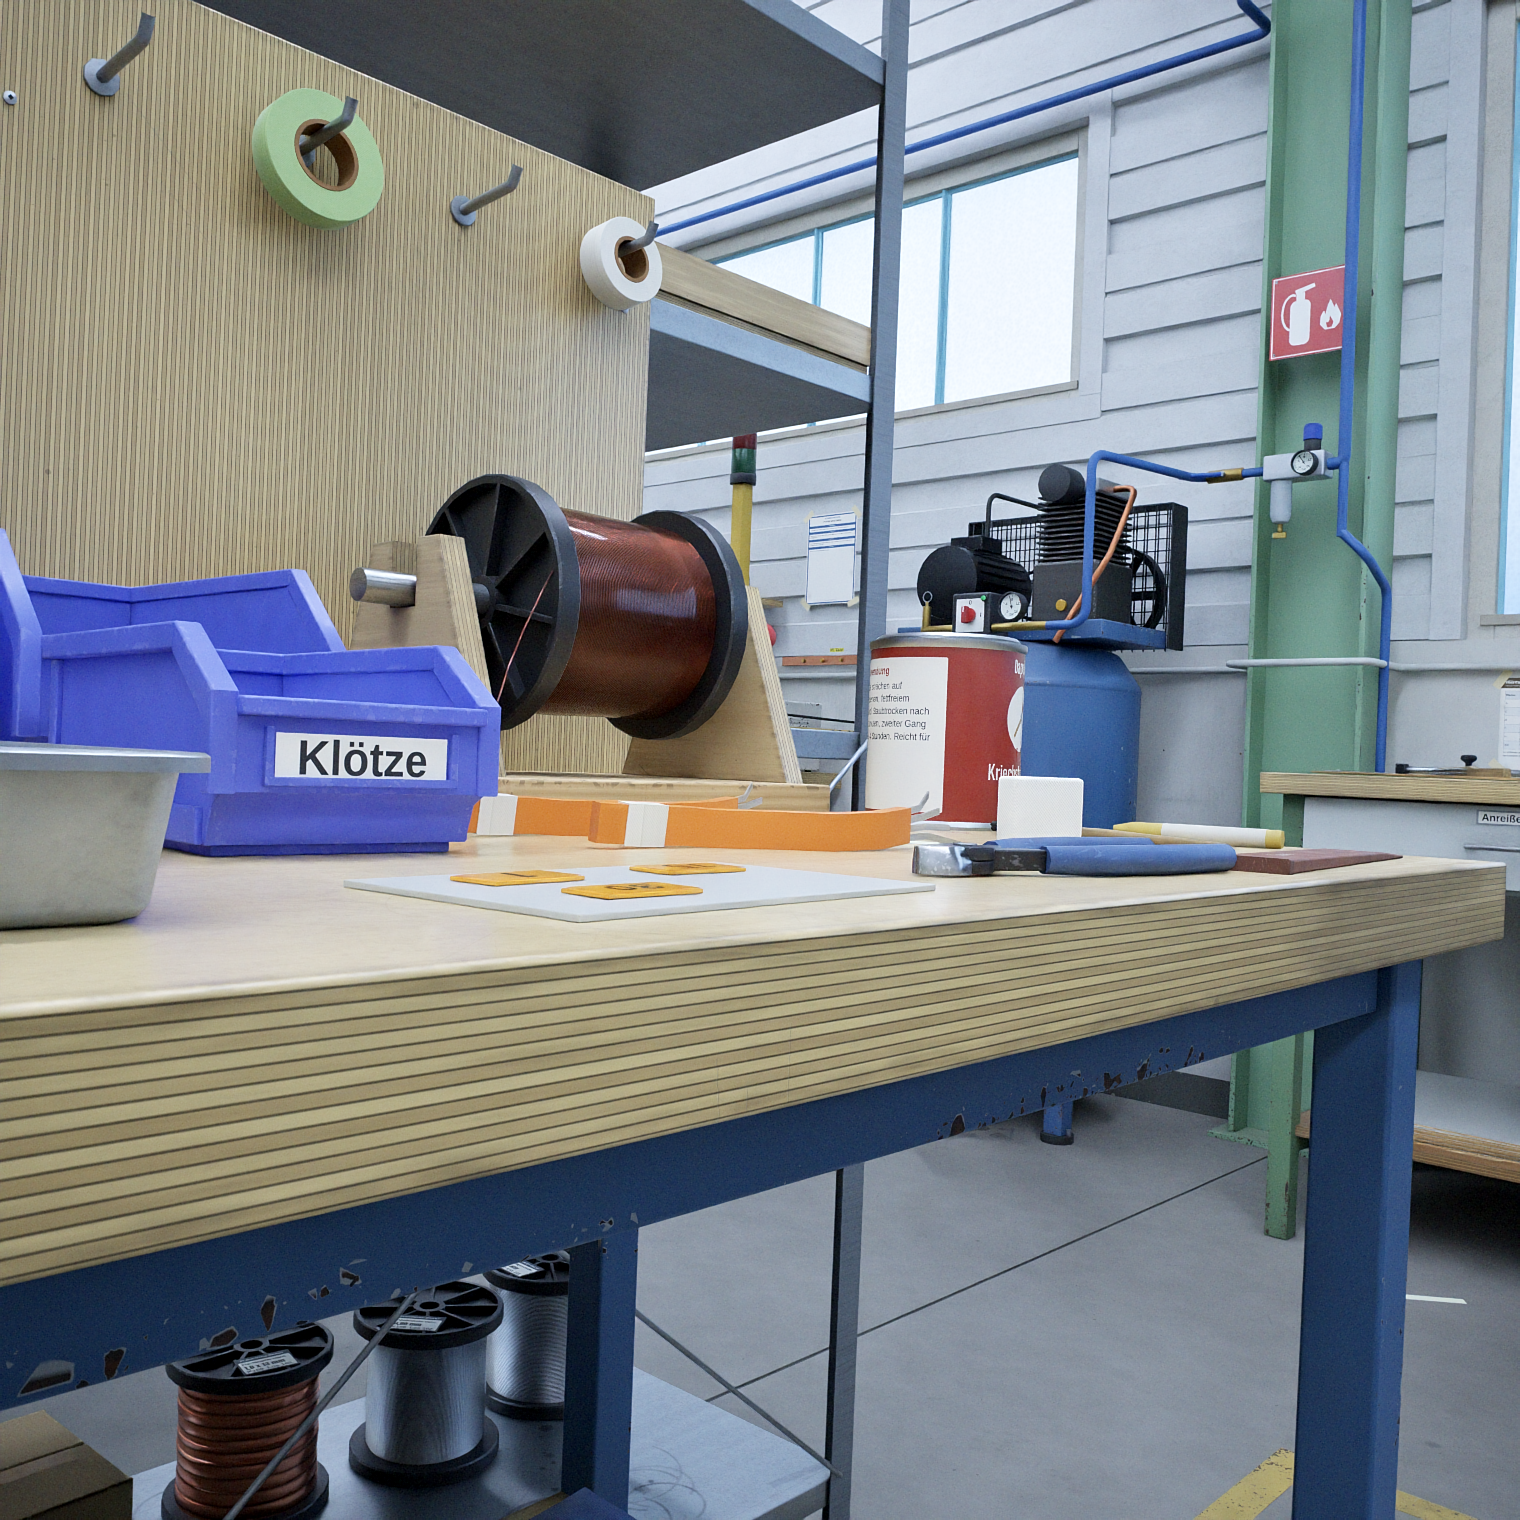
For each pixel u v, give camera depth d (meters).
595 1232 0.323
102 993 0.205
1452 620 3.269
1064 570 3.413
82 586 0.808
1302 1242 2.677
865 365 1.487
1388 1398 0.700
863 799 1.494
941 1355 2.102
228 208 0.893
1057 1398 1.972
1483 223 3.285
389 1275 0.283
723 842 0.587
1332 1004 0.648
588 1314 1.093
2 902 0.260
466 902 0.337
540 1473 1.480
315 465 0.944
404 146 0.986
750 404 1.513
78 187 0.826
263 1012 0.221
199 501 0.886
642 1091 0.281
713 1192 0.351
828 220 4.687
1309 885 0.527
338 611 0.960
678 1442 1.559
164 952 0.246
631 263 1.110
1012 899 0.410
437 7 1.362
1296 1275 2.497
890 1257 2.513
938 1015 0.354
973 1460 1.785
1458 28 3.287
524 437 1.070
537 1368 1.604
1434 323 3.315
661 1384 1.702
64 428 0.825
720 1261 2.460
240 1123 0.218
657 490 5.169
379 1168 0.237
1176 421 3.764
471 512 0.891
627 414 1.145
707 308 1.317
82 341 0.831
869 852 0.598
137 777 0.275
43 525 0.818
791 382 1.417
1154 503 3.802
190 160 0.874
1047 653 3.344
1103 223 3.924
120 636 0.482
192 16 0.872
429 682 0.520
